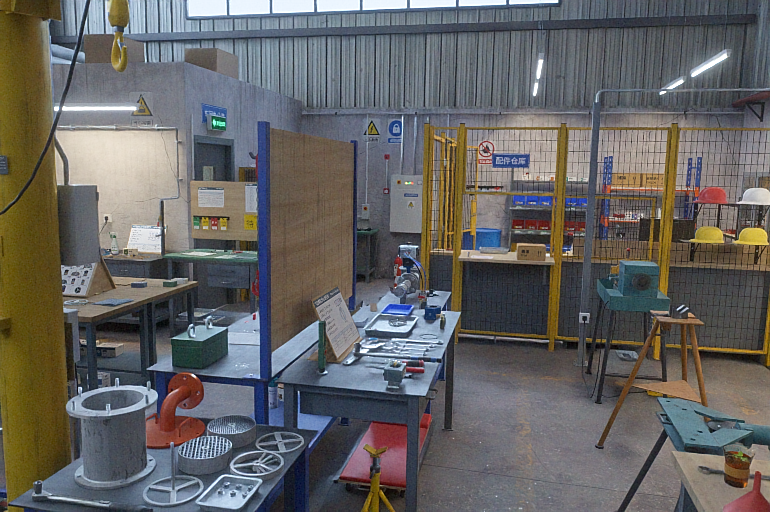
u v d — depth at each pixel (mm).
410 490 2649
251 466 2263
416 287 4727
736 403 4723
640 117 8923
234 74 8247
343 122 9859
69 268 4434
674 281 5816
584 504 3232
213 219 6528
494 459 3723
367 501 2907
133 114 6668
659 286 5756
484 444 3927
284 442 2479
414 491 2646
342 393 2664
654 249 5747
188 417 2569
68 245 2593
